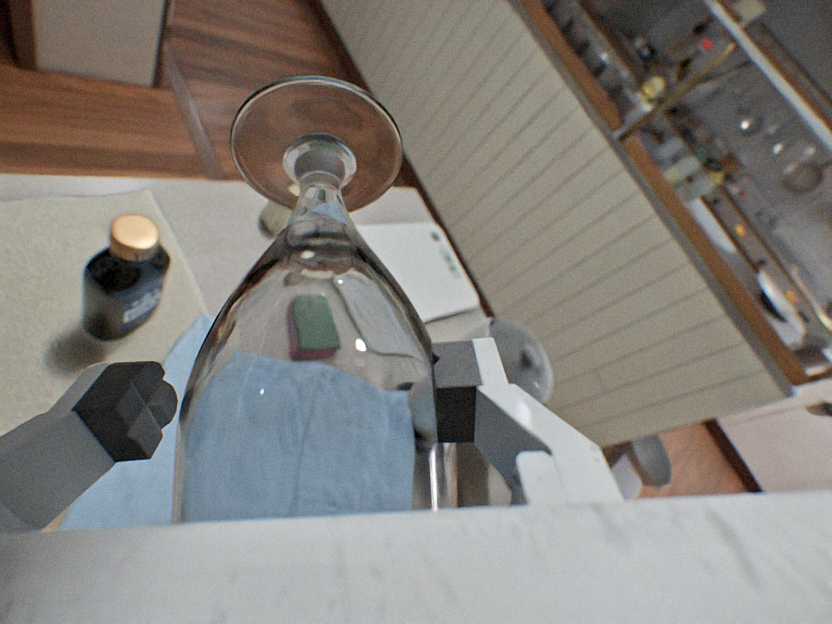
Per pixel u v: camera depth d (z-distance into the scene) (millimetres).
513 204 1836
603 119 1520
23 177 416
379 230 651
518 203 1818
